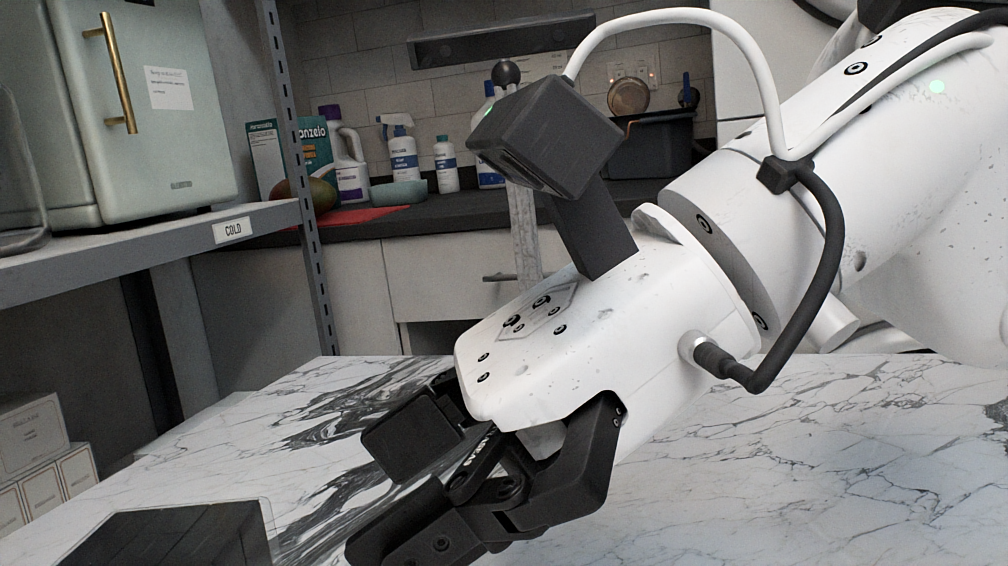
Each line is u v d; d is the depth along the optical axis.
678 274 0.246
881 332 1.151
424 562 0.236
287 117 1.193
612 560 0.393
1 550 0.496
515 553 0.411
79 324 1.283
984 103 0.254
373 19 1.923
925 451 0.466
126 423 1.367
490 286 1.354
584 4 1.757
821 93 0.273
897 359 0.622
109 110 0.953
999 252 0.277
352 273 1.435
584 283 0.278
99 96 0.940
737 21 1.125
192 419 1.142
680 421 0.555
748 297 0.280
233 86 1.721
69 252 0.794
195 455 0.613
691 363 0.235
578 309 0.260
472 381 0.262
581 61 0.286
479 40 0.638
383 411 0.656
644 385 0.243
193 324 1.548
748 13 1.118
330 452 0.582
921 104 0.256
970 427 0.490
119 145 0.965
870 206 0.256
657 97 1.759
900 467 0.451
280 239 1.448
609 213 0.269
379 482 0.519
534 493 0.214
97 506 0.543
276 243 1.453
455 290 1.378
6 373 1.153
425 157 1.973
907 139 0.254
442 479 0.511
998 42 0.257
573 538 0.418
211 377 1.591
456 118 1.920
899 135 0.255
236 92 1.730
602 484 0.213
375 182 2.016
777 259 0.254
